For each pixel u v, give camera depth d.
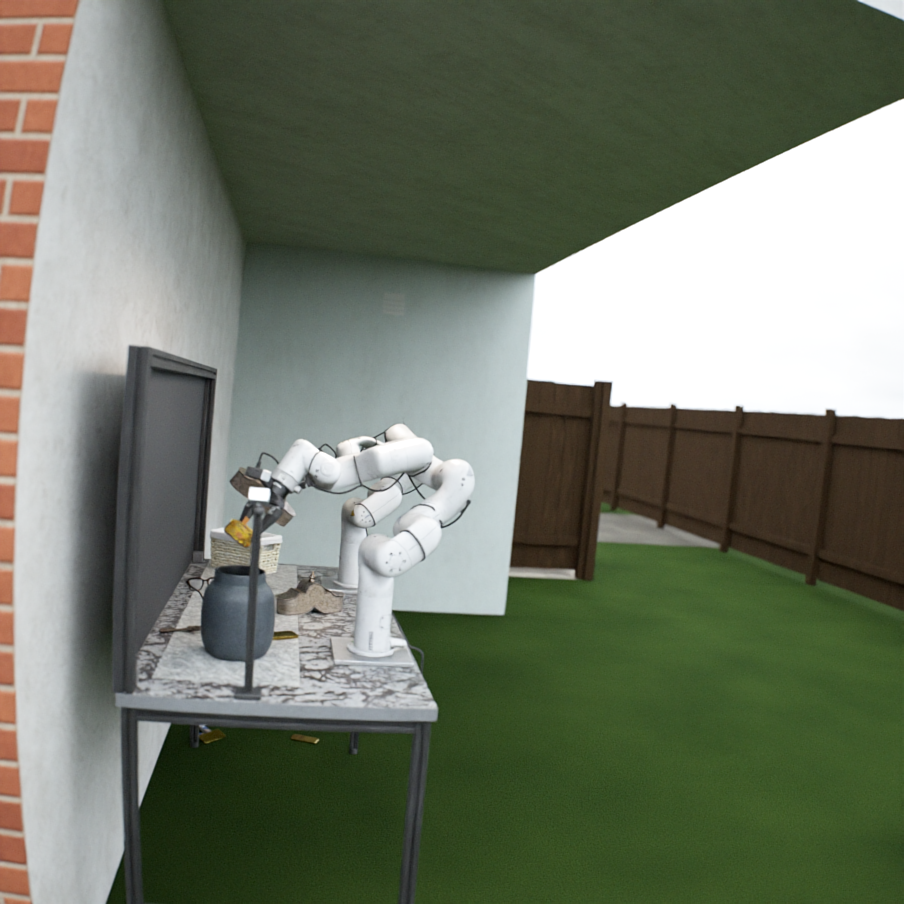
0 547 1.286
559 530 7.458
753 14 1.691
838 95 2.048
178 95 2.308
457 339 5.650
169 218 2.466
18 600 1.329
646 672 4.721
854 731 3.831
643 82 2.210
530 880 2.402
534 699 4.125
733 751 3.553
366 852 2.496
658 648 5.269
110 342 1.887
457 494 2.151
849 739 3.719
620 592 6.989
